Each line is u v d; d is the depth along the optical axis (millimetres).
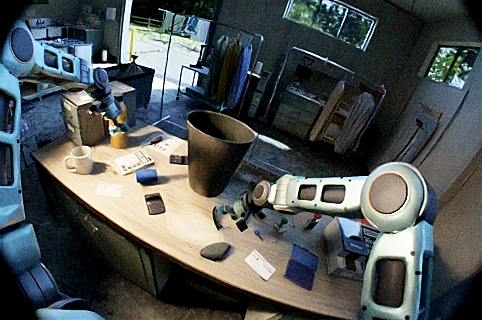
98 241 805
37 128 1799
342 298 547
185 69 6000
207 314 1067
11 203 146
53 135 1831
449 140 1708
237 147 630
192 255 554
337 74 3603
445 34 1997
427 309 149
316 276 605
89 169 646
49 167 589
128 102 887
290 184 419
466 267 1058
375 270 190
